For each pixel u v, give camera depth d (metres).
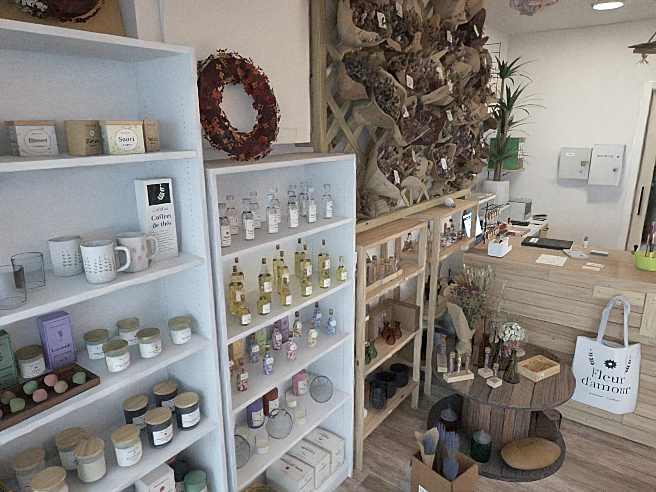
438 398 3.009
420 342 2.772
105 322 1.432
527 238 3.222
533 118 4.706
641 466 2.403
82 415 1.418
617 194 4.400
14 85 1.143
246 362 1.886
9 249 1.189
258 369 1.832
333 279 2.072
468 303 2.438
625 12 3.722
